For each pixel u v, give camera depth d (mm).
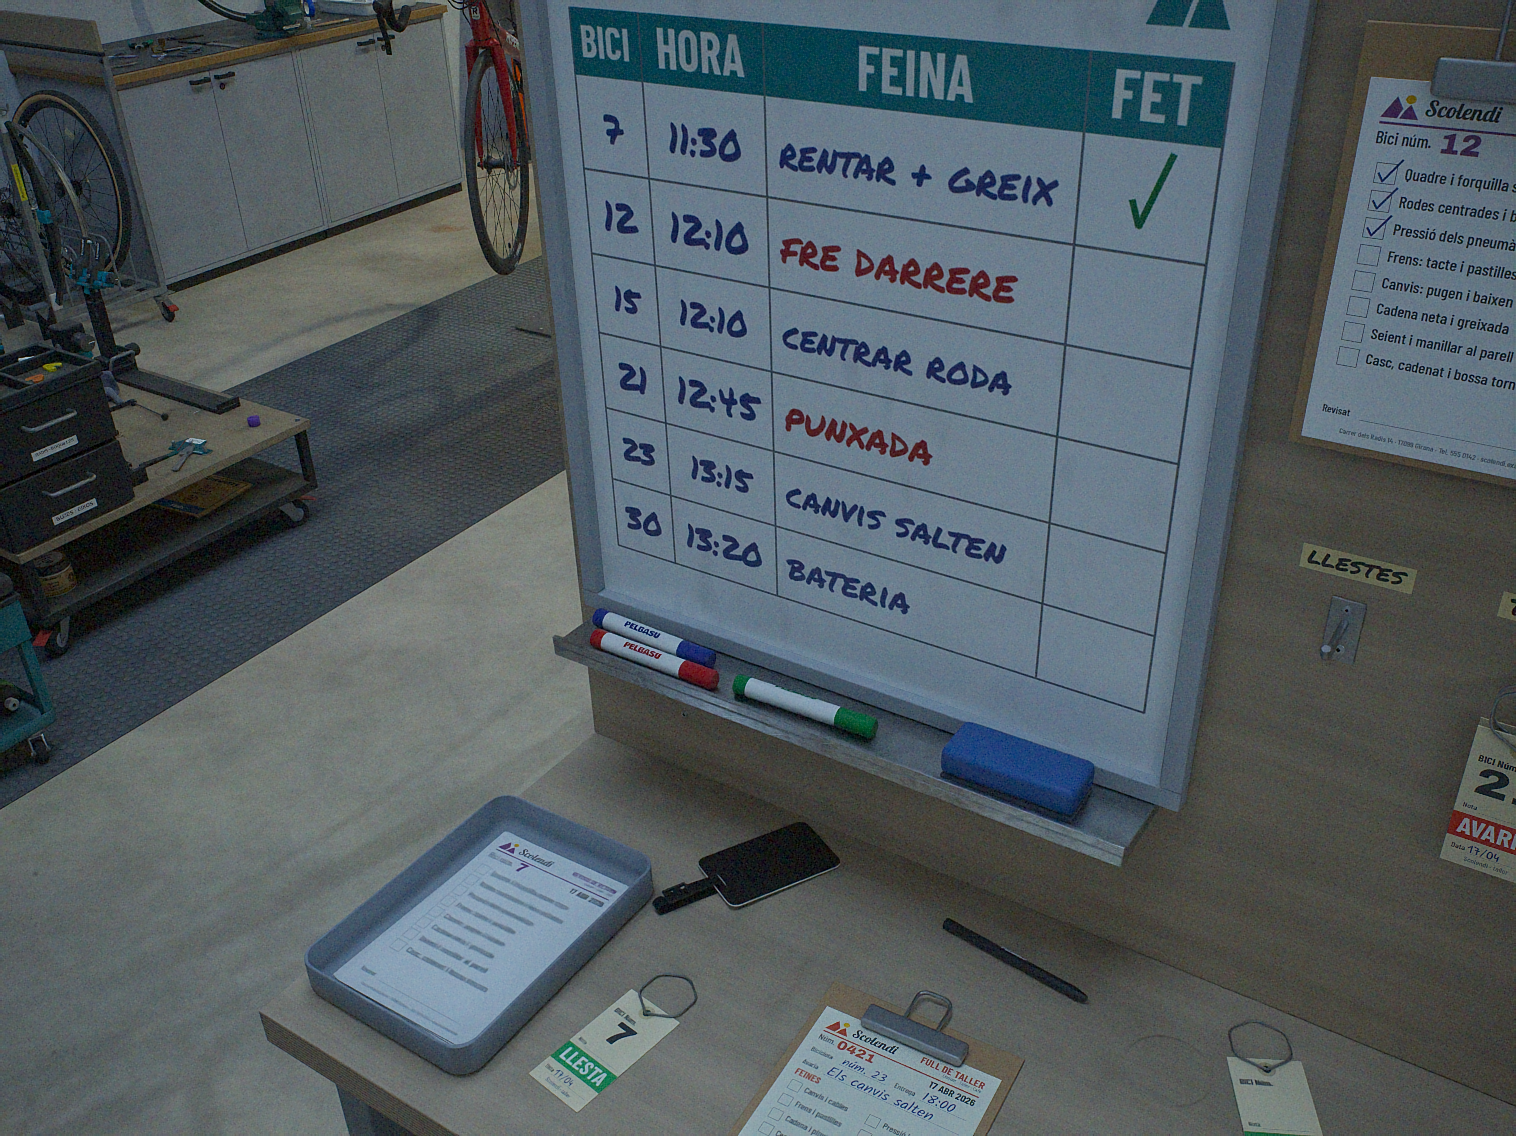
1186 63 821
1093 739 1081
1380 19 761
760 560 1193
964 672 1123
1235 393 881
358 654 3298
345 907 2578
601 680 1399
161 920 2563
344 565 3655
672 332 1134
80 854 2724
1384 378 820
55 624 3305
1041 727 1104
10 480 3070
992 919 1200
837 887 1239
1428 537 873
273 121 5707
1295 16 767
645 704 1377
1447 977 1007
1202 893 1097
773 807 1334
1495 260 763
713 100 1014
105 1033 2340
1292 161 819
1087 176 885
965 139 919
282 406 4557
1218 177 840
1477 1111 1021
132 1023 2356
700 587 1249
